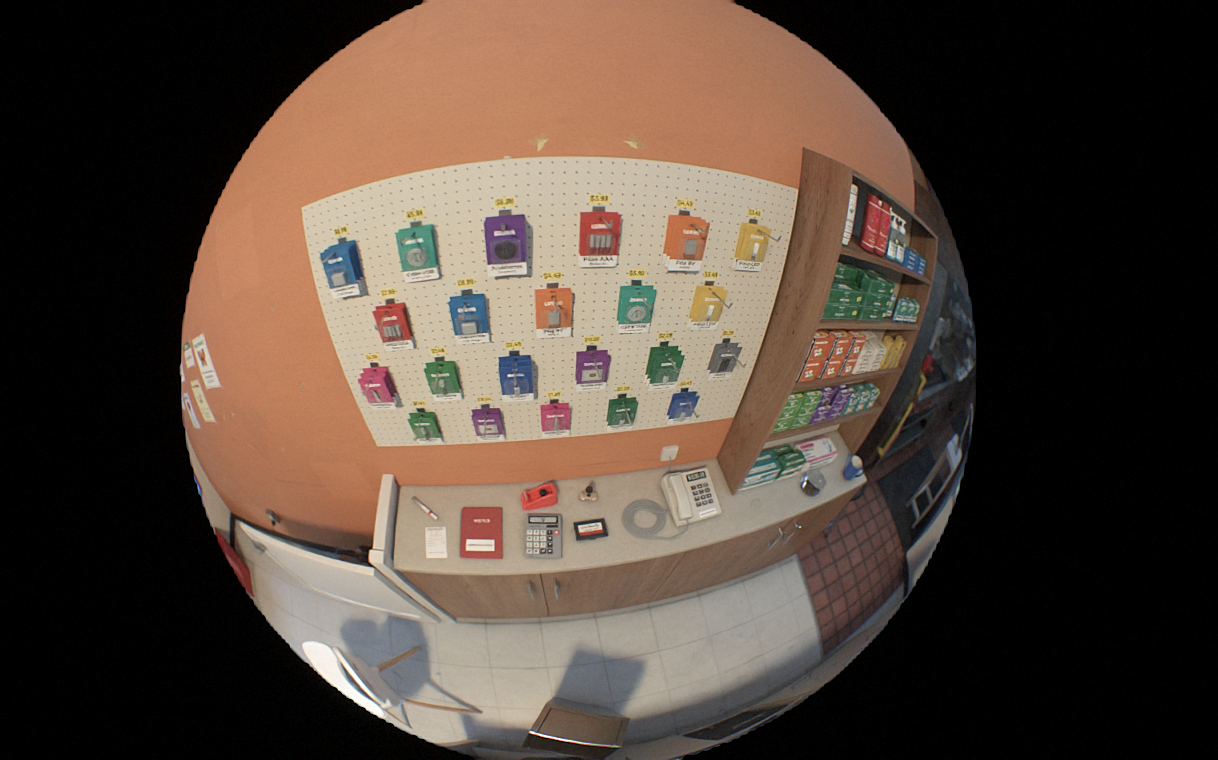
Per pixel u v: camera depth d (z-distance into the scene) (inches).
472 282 33.78
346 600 54.23
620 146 27.83
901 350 40.79
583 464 54.53
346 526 61.56
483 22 17.09
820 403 45.40
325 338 34.79
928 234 28.17
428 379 38.62
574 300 36.71
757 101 24.41
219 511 51.64
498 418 43.56
